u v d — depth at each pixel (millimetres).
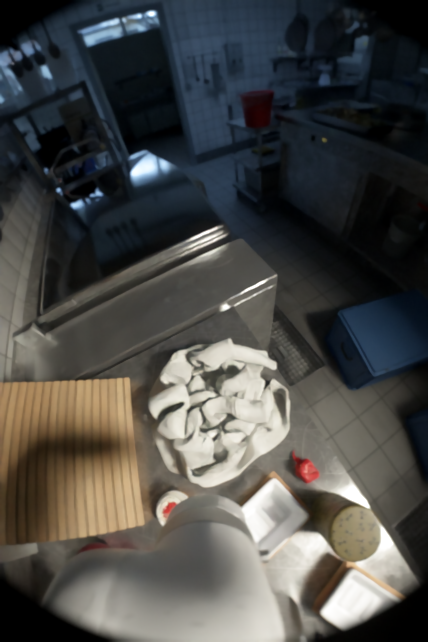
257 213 2316
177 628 53
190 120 2810
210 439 363
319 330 1465
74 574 72
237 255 687
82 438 387
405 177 987
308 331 1475
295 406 428
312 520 304
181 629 53
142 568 80
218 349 436
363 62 4470
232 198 2567
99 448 385
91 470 356
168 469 396
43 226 1051
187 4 1696
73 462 355
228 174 2970
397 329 1051
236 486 365
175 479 385
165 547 104
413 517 797
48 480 316
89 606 59
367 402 1161
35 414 374
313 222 1979
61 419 389
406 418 1050
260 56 2433
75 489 328
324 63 2751
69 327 632
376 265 1496
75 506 311
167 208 808
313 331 1469
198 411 389
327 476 348
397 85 2859
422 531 798
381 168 1087
